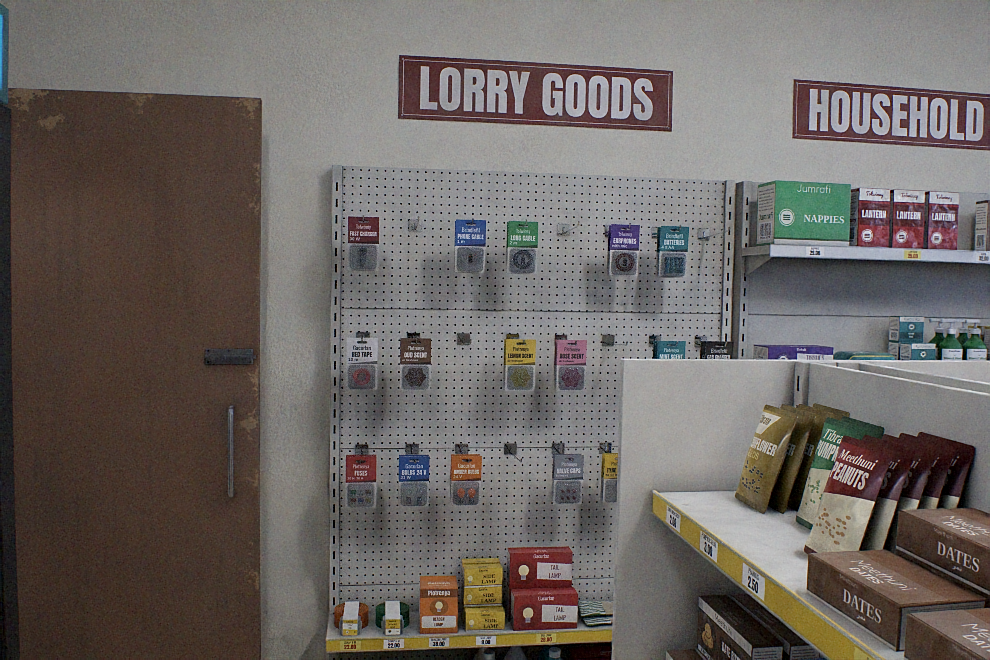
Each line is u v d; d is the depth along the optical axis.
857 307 2.833
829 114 2.833
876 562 0.889
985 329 2.767
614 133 2.738
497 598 2.574
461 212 2.630
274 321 2.622
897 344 2.739
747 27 2.780
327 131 2.612
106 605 2.391
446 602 2.496
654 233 2.717
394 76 2.631
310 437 2.656
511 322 2.671
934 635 0.707
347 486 2.472
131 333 2.363
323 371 2.651
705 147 2.783
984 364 1.461
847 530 0.984
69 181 2.312
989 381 1.465
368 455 2.520
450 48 2.650
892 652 0.767
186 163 2.364
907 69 2.868
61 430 2.344
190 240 2.377
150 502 2.397
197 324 2.393
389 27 2.620
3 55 1.235
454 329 2.647
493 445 2.685
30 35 2.474
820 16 2.814
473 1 2.652
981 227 2.776
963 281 2.884
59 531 2.358
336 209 2.567
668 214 2.723
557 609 2.546
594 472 2.736
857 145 2.857
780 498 1.266
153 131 2.343
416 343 2.433
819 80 2.826
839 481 1.025
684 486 1.395
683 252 2.576
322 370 2.650
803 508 1.195
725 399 1.397
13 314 2.305
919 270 2.858
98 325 2.346
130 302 2.358
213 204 2.383
